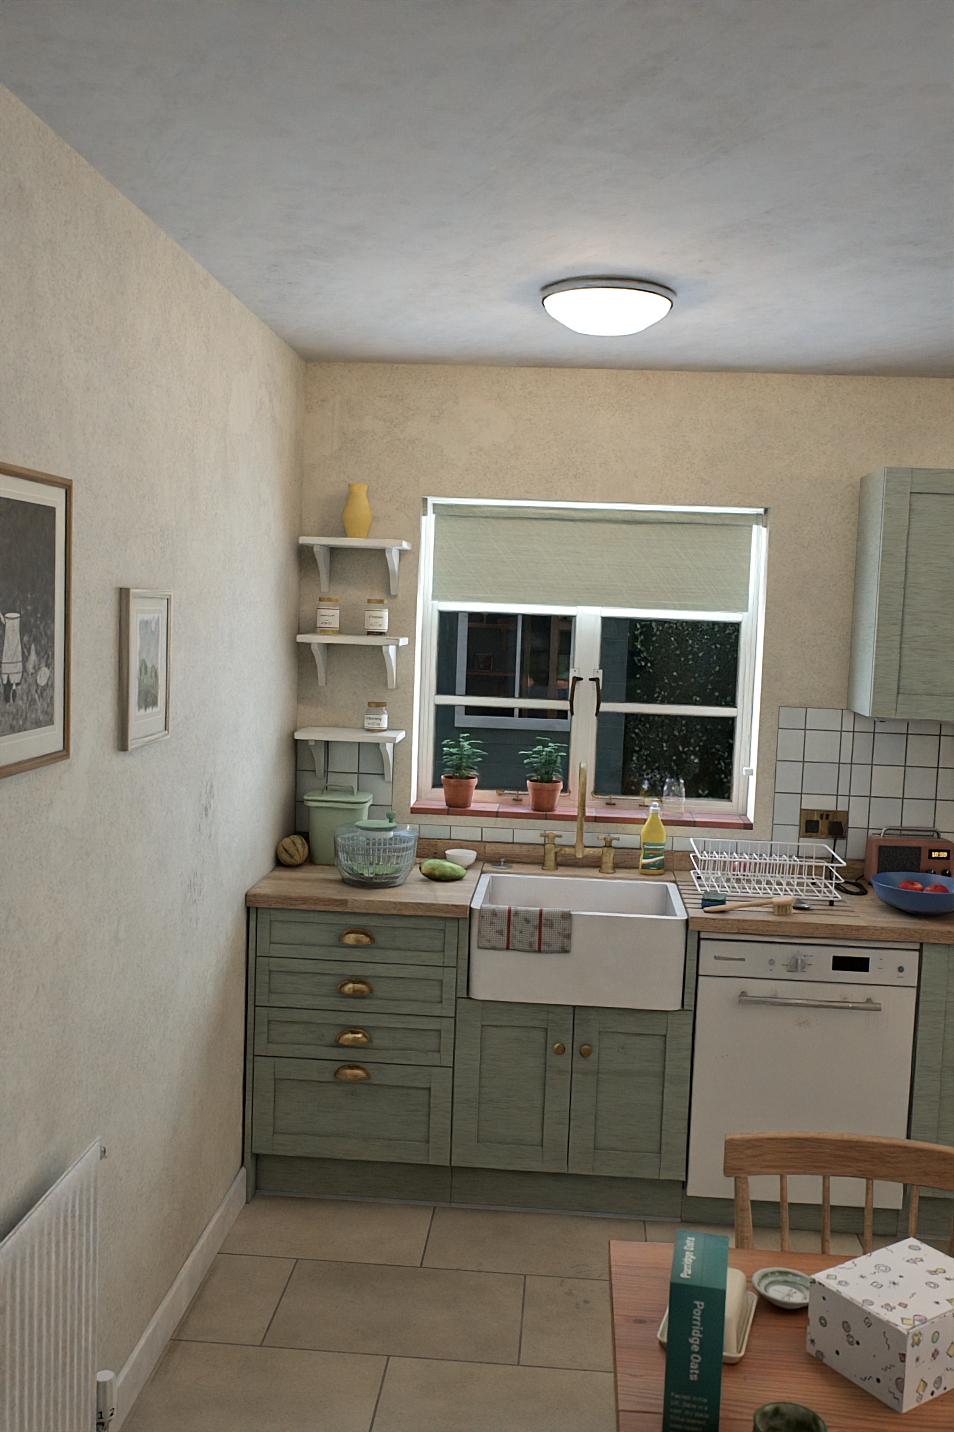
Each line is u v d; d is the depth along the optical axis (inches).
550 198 92.08
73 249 86.24
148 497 103.33
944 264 105.26
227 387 124.78
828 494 156.29
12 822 80.58
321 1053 141.76
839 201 90.33
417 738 167.05
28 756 81.05
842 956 137.15
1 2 64.43
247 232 103.61
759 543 163.49
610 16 63.45
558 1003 138.73
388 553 154.08
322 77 72.21
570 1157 140.87
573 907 155.17
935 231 96.44
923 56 66.62
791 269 108.53
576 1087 140.18
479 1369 114.31
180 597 112.81
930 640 144.44
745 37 65.20
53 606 83.93
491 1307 124.47
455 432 158.62
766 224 96.29
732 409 156.21
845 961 137.16
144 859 106.17
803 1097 138.83
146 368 101.56
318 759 160.89
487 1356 116.33
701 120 76.42
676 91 72.30
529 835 161.78
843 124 76.21
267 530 143.26
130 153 85.95
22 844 82.20
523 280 115.58
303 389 158.48
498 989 138.99
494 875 155.54
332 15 64.49
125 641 98.03
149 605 102.81
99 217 90.54
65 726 86.50
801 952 137.44
